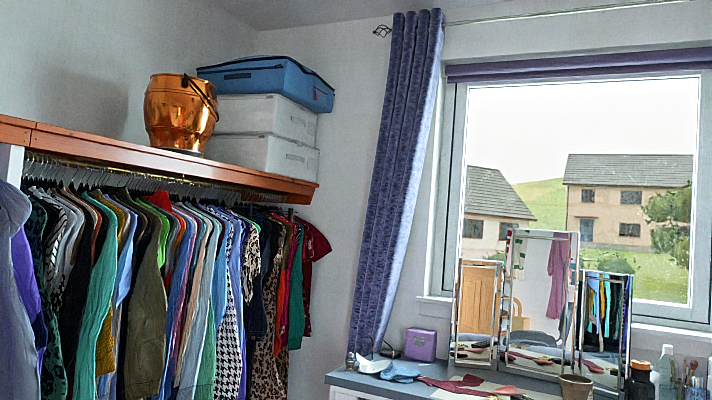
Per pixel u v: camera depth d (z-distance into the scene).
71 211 1.444
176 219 1.794
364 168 2.628
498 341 2.265
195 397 1.876
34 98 1.866
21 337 1.274
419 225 2.472
